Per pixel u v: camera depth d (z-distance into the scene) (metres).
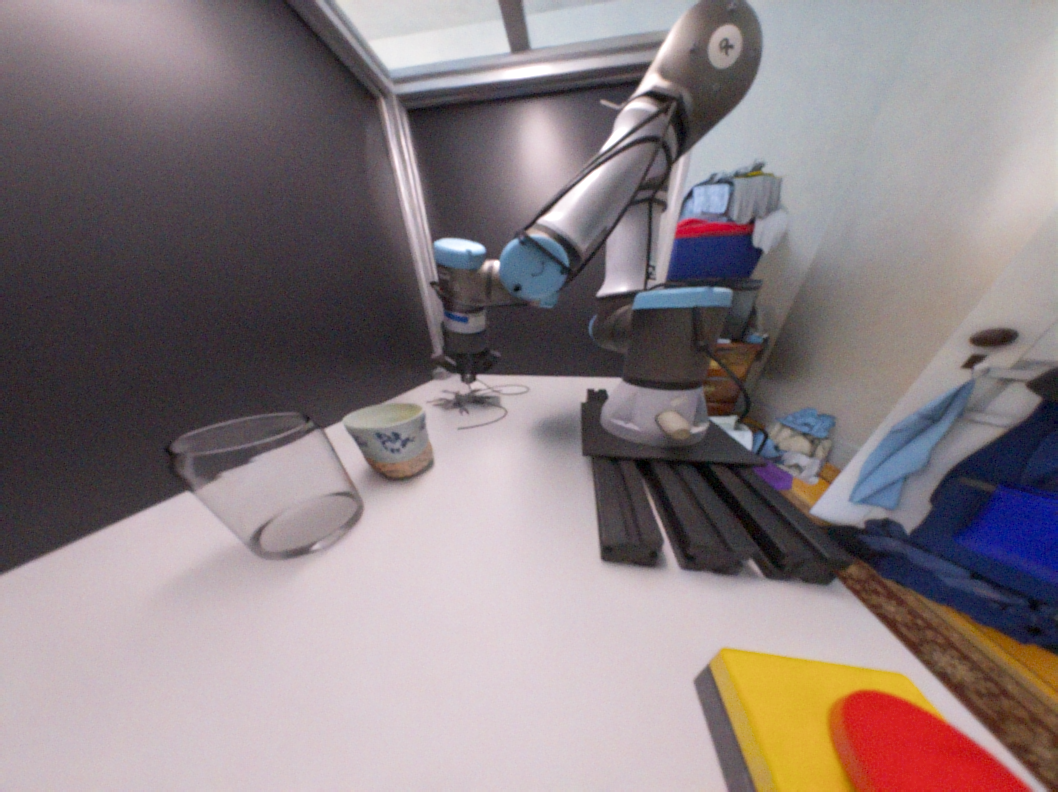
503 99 0.495
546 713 0.120
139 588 0.178
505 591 0.173
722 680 0.106
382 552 0.203
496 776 0.104
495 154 0.537
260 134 0.322
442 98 0.495
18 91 0.184
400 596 0.171
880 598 0.737
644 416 0.284
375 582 0.180
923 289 1.076
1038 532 0.516
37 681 0.132
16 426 0.190
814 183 1.430
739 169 1.224
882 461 0.811
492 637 0.149
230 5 0.289
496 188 0.565
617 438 0.306
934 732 0.074
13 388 0.188
